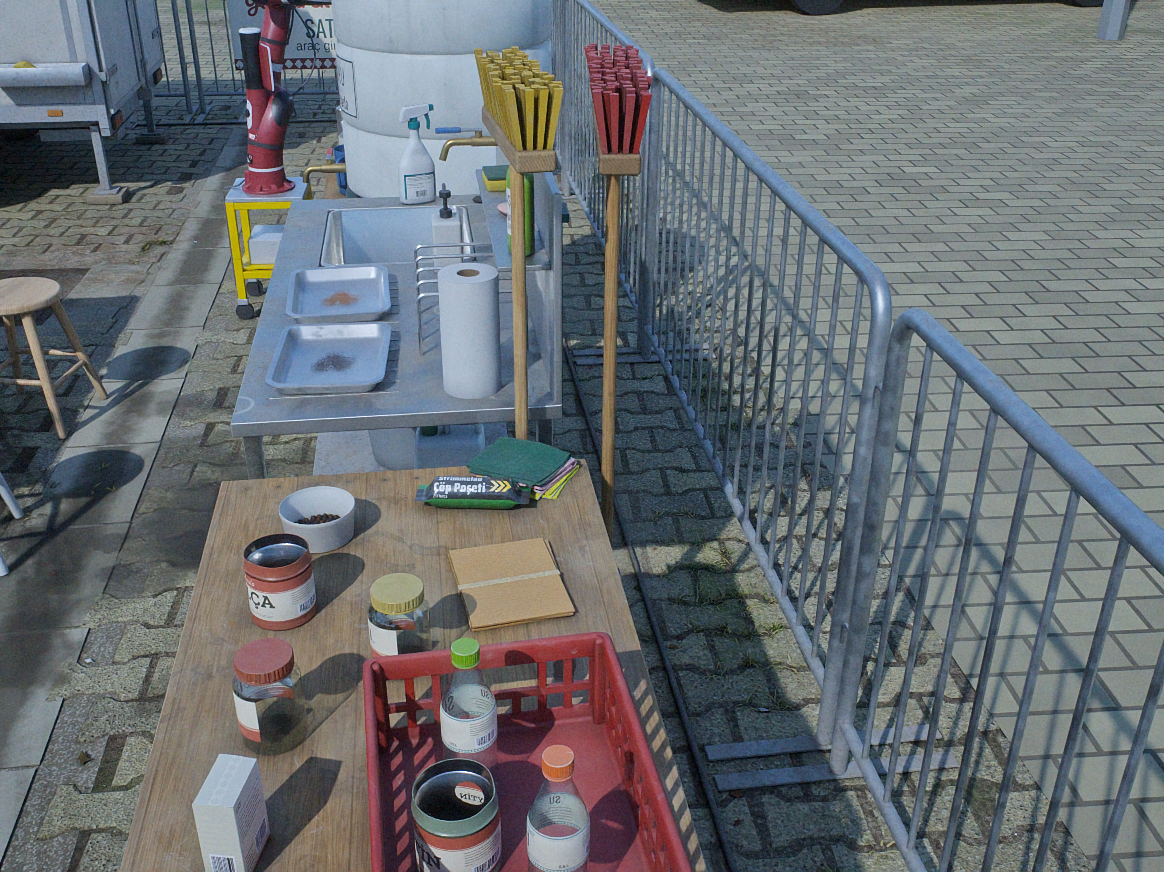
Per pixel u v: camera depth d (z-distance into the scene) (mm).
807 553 2629
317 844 1306
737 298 3084
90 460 3724
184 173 6736
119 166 6845
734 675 2803
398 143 3571
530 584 1733
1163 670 1348
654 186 4111
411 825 1324
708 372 3441
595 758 1421
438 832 1197
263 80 4444
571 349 4531
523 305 1994
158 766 1411
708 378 3449
